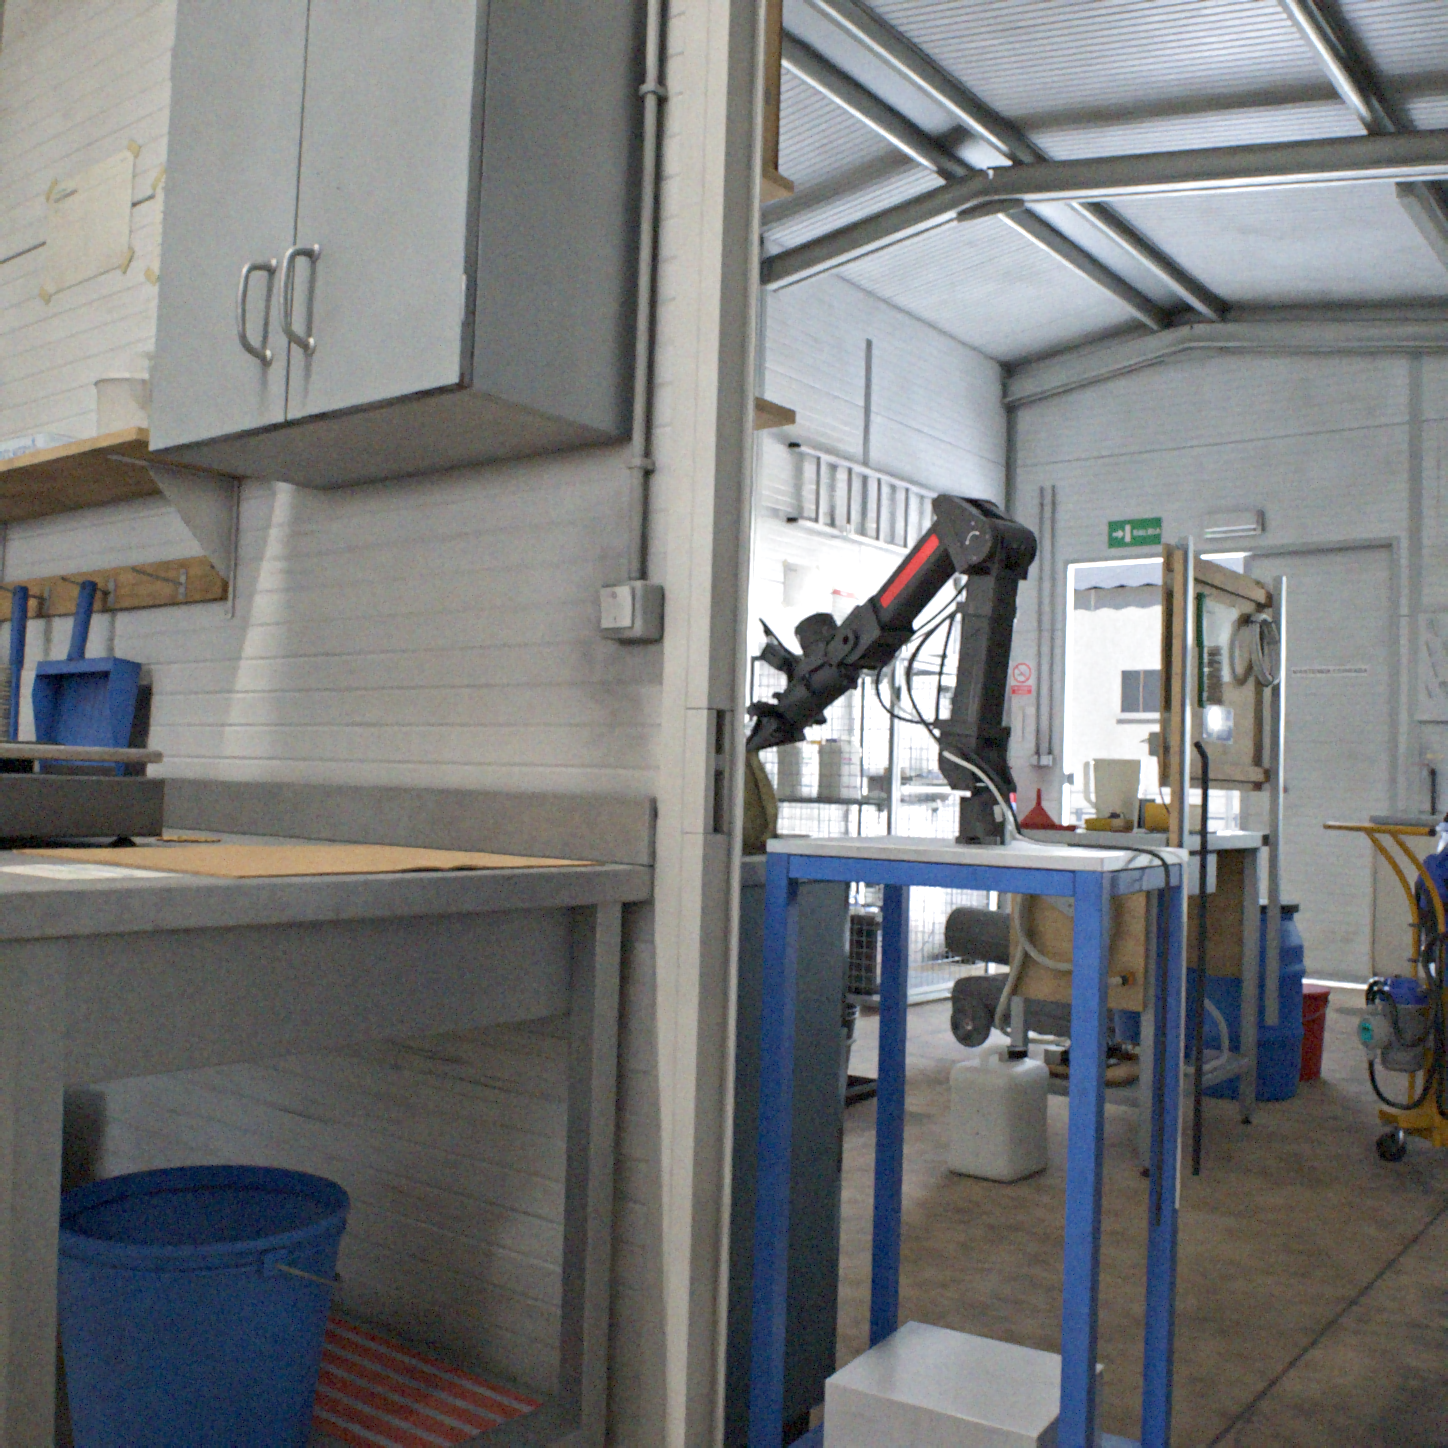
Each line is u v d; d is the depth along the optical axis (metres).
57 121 2.661
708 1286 1.638
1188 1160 3.808
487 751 1.855
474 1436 1.579
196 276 1.825
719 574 1.654
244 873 1.289
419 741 1.937
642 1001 1.676
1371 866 6.860
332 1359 1.773
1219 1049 4.605
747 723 4.659
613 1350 1.677
